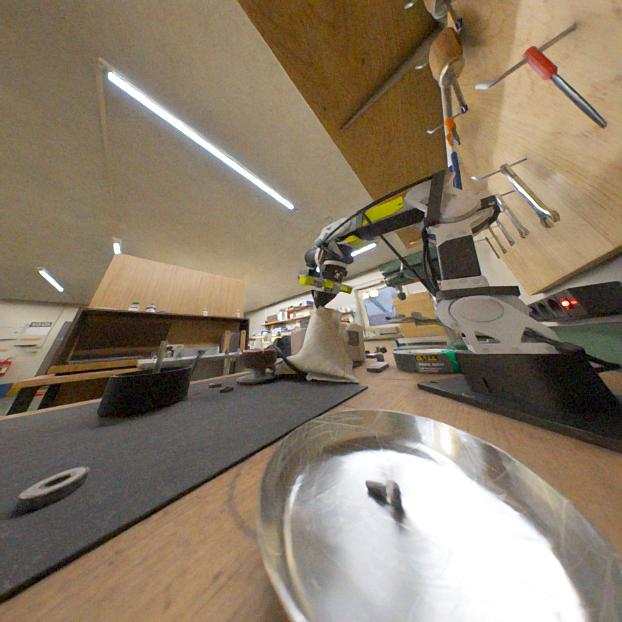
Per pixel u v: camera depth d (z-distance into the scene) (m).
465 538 0.053
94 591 0.053
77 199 1.436
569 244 0.220
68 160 1.147
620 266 0.198
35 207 1.487
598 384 0.142
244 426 0.150
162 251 2.264
